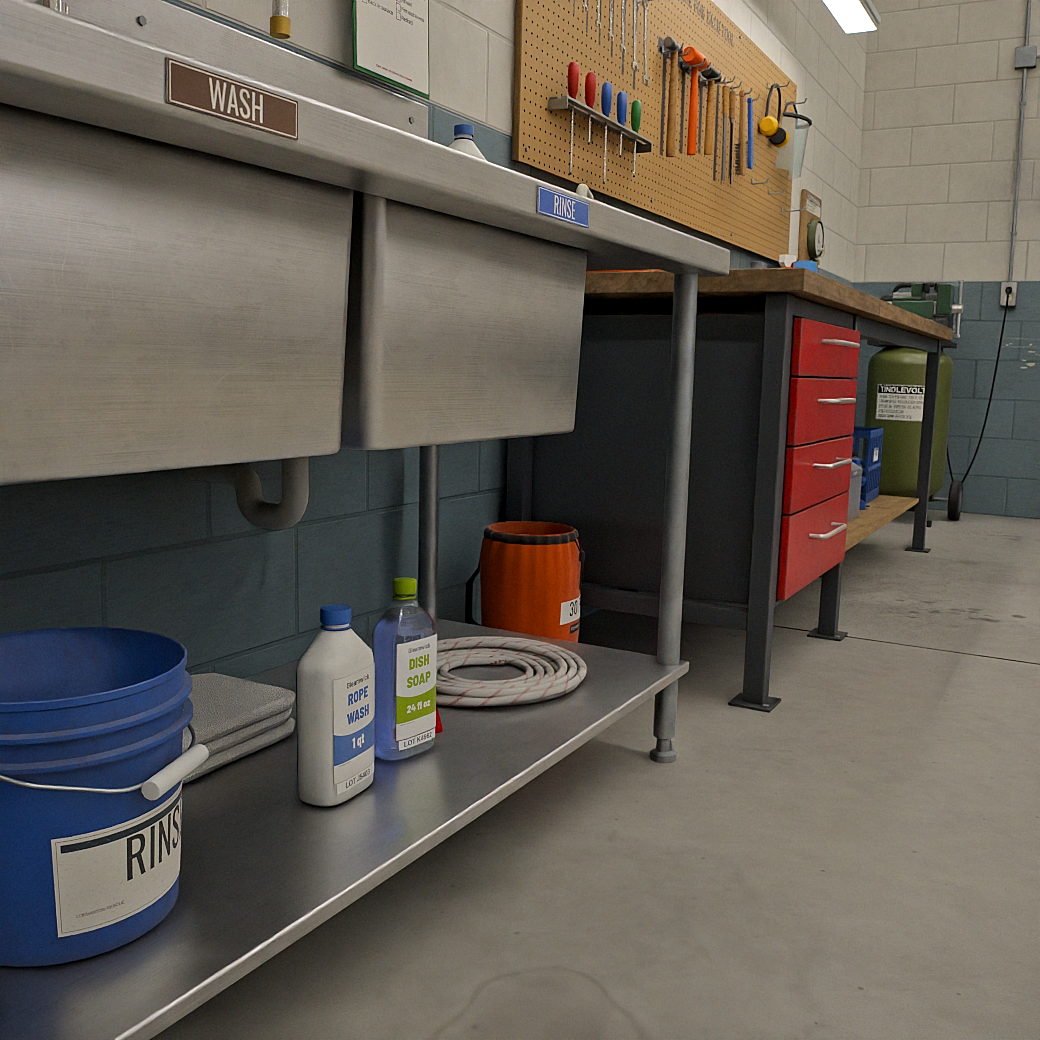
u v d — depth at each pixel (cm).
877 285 542.6
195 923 90.9
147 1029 76.9
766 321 200.6
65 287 71.1
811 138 449.4
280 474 173.3
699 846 147.5
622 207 282.6
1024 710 211.4
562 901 131.1
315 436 96.7
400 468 203.4
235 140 75.0
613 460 226.2
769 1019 107.2
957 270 521.5
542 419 135.9
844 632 272.1
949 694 221.6
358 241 101.6
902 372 476.3
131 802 84.8
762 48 378.1
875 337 283.3
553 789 166.8
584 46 248.5
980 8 500.7
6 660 97.5
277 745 134.9
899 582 344.3
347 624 117.5
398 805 117.4
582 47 247.6
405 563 208.0
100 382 74.8
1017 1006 109.5
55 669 100.2
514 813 157.3
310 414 95.6
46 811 80.3
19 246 67.6
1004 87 499.8
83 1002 78.6
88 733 80.1
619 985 113.0
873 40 528.3
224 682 142.2
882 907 130.8
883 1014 108.1
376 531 198.4
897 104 526.3
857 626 281.5
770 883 136.8
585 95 246.9
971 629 280.7
